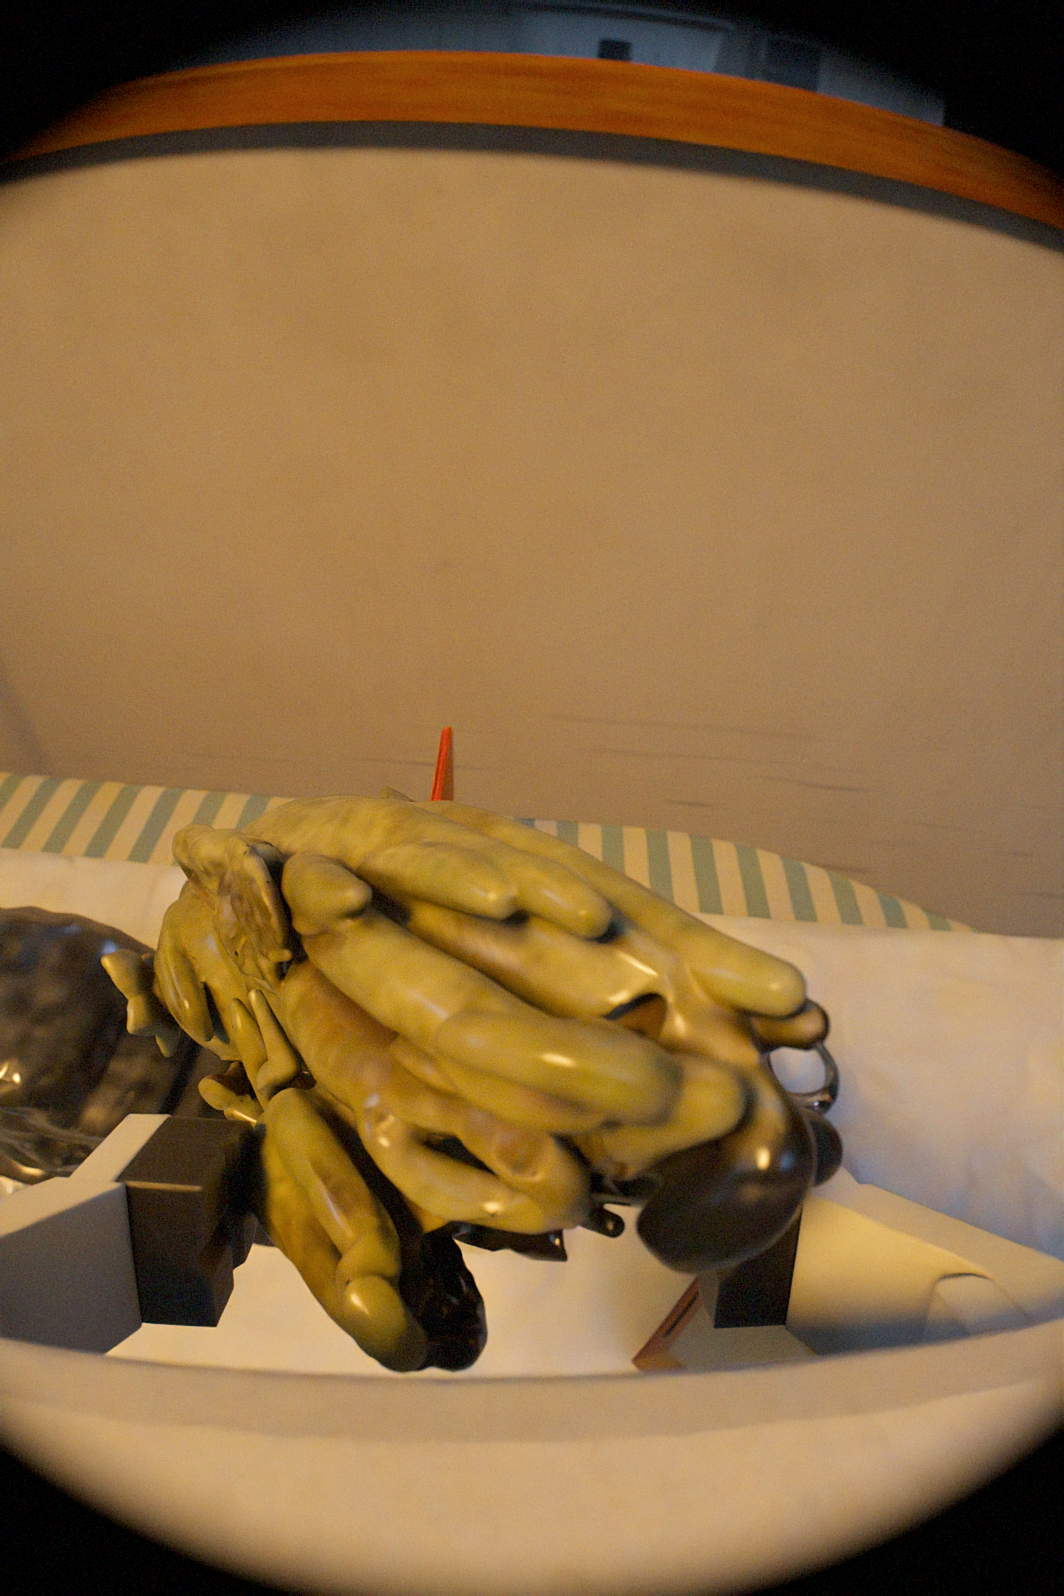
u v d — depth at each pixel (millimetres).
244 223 311
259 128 280
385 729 549
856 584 435
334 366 361
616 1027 52
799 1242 72
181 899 140
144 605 478
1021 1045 360
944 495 388
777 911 417
